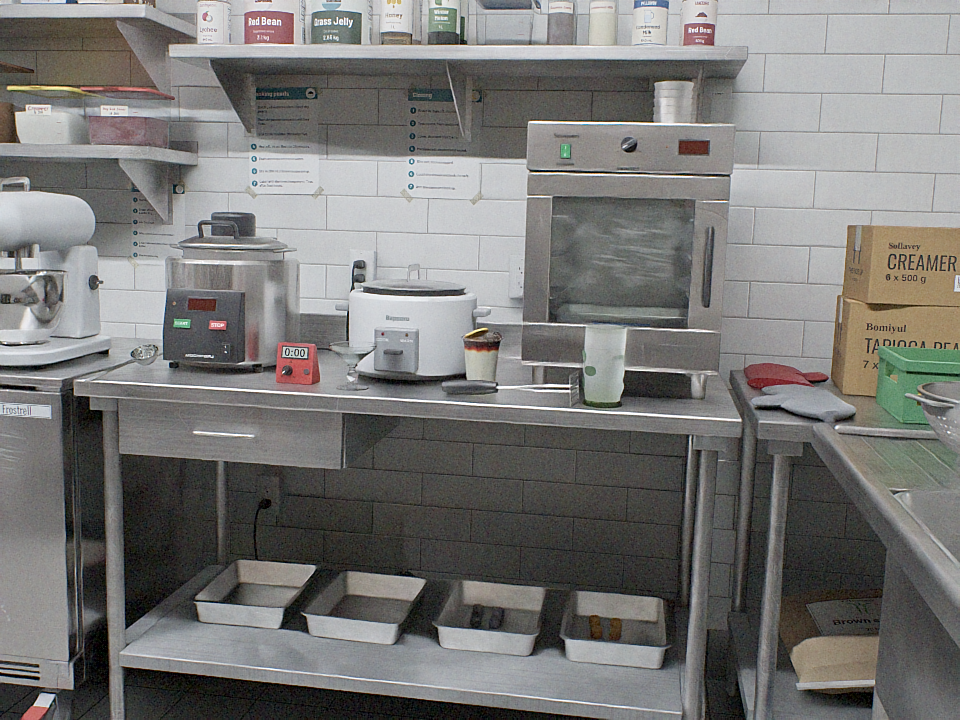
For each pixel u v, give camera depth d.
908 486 1.518
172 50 2.550
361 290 2.404
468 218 2.785
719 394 2.291
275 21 2.523
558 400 2.151
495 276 2.794
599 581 2.864
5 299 2.293
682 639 2.517
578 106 2.695
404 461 2.912
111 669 2.366
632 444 2.795
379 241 2.835
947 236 2.242
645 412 2.046
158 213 2.872
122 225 2.957
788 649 2.346
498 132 2.739
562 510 2.853
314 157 2.830
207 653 2.354
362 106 2.791
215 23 2.549
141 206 2.936
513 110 2.725
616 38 2.489
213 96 2.858
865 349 2.313
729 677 2.742
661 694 2.220
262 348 2.394
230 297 2.322
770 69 2.602
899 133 2.572
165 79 2.868
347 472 2.945
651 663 2.338
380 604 2.680
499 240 2.779
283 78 2.818
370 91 2.782
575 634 2.525
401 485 2.923
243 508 3.016
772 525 2.066
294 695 2.678
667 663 2.377
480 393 2.156
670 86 2.227
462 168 2.766
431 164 2.778
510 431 2.847
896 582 1.420
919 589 1.175
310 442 2.192
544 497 2.857
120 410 2.257
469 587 2.696
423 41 2.740
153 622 2.521
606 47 2.374
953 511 1.482
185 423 2.235
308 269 2.881
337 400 2.139
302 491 2.977
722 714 2.647
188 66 2.858
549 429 2.828
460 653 2.396
